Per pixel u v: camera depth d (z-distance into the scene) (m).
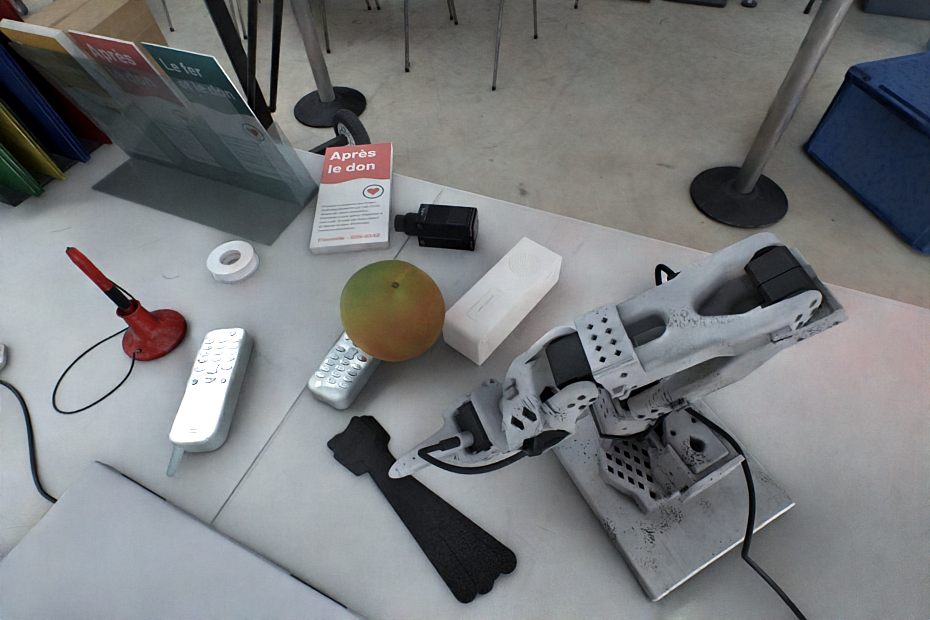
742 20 2.526
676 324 0.297
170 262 0.633
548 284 0.567
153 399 0.515
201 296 0.597
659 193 1.760
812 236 1.607
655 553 0.395
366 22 2.686
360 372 0.499
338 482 0.455
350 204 0.667
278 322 0.569
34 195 0.718
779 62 2.265
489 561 0.404
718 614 0.383
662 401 0.327
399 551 0.419
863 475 0.441
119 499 0.434
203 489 0.457
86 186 0.736
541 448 0.321
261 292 0.597
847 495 0.431
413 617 0.390
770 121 1.471
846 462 0.448
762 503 0.414
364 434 0.474
